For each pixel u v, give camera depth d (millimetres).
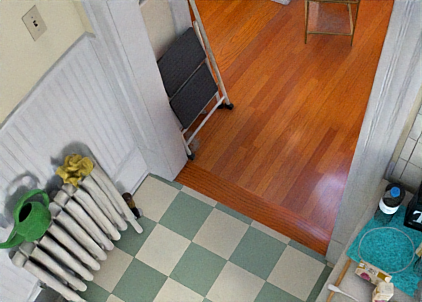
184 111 2204
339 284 1299
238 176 2425
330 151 2468
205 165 2447
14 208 1485
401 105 1074
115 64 1570
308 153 2465
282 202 2379
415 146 1211
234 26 2765
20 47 1244
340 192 2395
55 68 1422
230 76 2631
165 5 1789
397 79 1003
